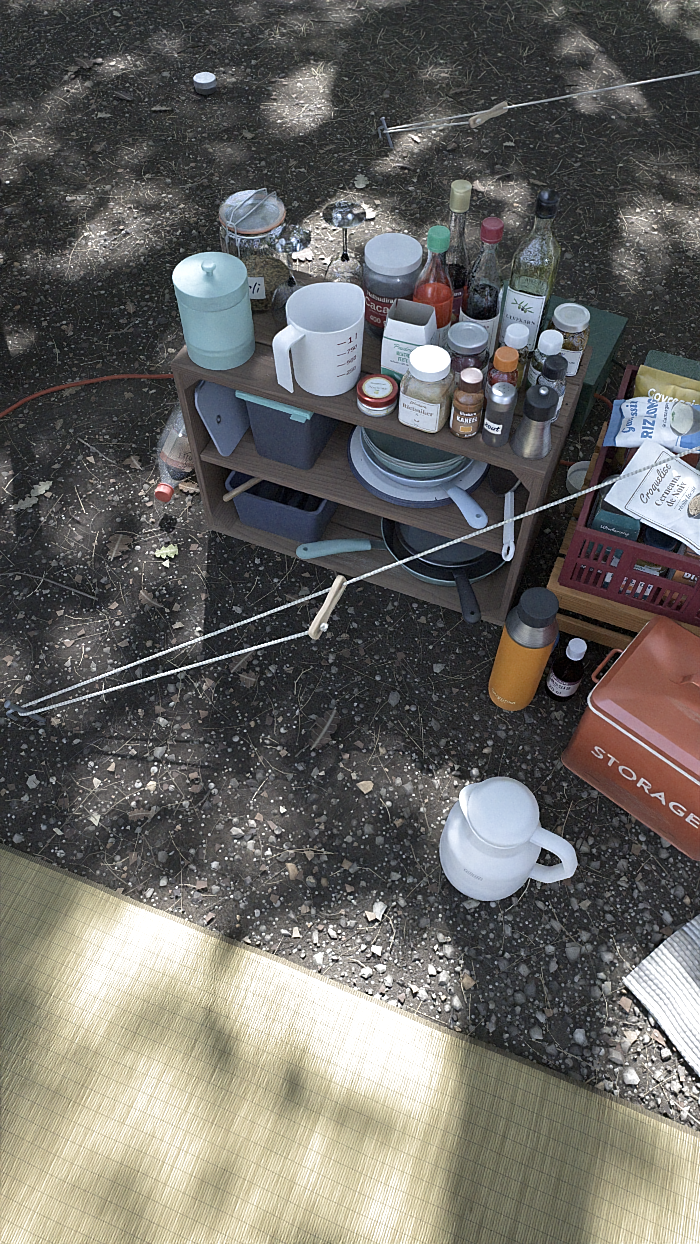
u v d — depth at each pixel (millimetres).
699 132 2550
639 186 2397
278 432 1454
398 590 1632
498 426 1233
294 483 1501
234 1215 1103
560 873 1225
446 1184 1122
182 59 2788
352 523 1708
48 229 2279
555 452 1320
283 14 2961
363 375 1353
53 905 1314
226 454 1523
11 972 1262
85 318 2080
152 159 2463
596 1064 1211
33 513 1744
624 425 1358
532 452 1246
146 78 2709
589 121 2581
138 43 2834
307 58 2793
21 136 2528
